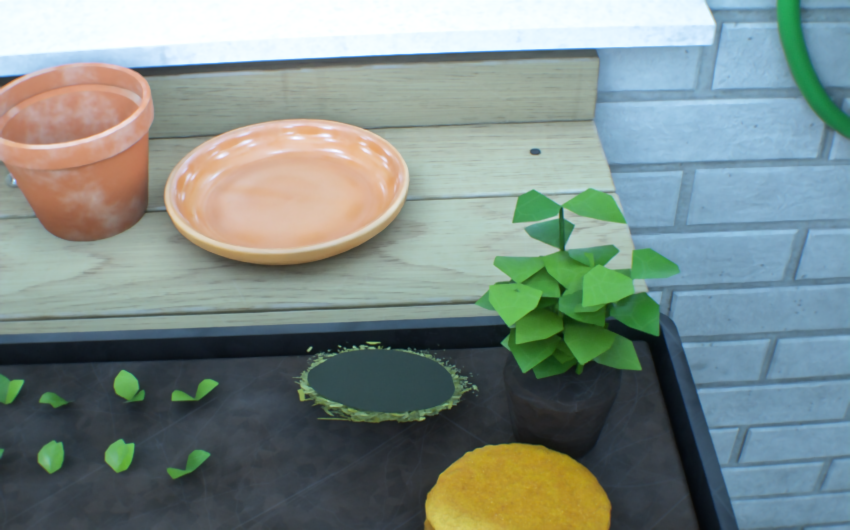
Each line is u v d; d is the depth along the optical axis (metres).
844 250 0.973
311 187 0.766
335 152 0.798
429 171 0.793
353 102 0.819
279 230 0.731
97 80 0.750
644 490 0.514
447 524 0.460
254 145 0.800
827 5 0.794
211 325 0.675
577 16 0.768
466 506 0.467
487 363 0.583
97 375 0.584
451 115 0.830
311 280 0.704
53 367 0.589
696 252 0.970
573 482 0.479
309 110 0.823
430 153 0.810
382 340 0.595
